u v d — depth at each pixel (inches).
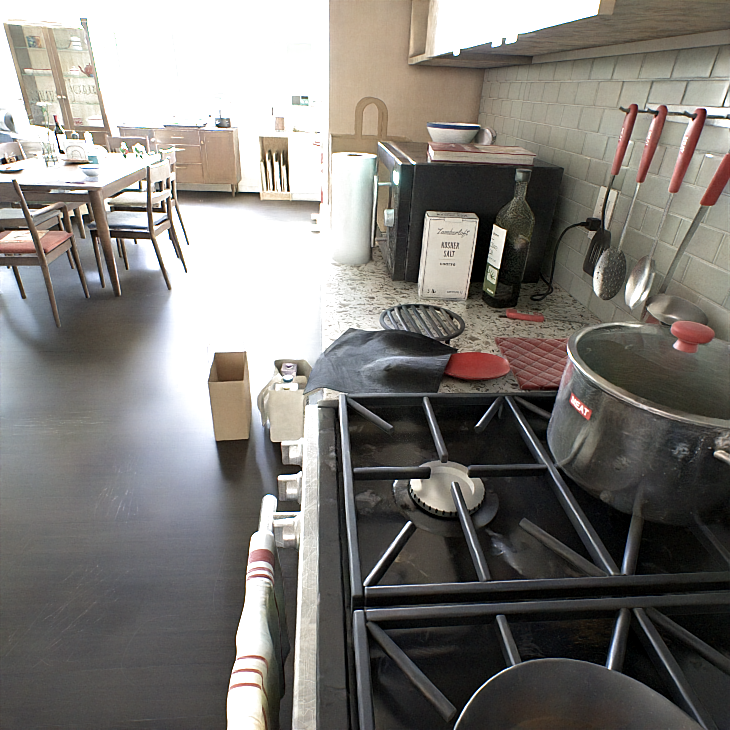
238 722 20.35
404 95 75.04
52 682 49.25
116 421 86.87
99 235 127.03
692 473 19.55
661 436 19.36
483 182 44.91
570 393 22.79
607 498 21.83
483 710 13.42
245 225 209.00
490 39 35.38
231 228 203.82
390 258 50.13
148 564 61.63
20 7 118.87
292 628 55.14
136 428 85.37
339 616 18.23
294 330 121.86
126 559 62.14
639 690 13.71
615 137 41.63
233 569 61.50
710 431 18.54
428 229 43.33
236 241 187.56
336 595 18.98
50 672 50.07
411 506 23.75
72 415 87.87
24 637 53.05
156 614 55.93
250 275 155.22
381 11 69.56
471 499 23.64
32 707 47.24
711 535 20.83
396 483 25.16
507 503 24.48
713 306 31.28
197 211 227.65
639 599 18.02
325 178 97.32
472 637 18.39
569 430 22.93
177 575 60.43
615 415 20.36
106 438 82.69
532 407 29.01
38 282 142.79
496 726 13.72
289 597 58.46
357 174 50.16
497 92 68.84
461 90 75.30
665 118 32.72
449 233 43.43
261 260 168.76
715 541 20.55
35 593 57.58
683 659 17.98
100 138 240.11
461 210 46.03
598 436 21.31
